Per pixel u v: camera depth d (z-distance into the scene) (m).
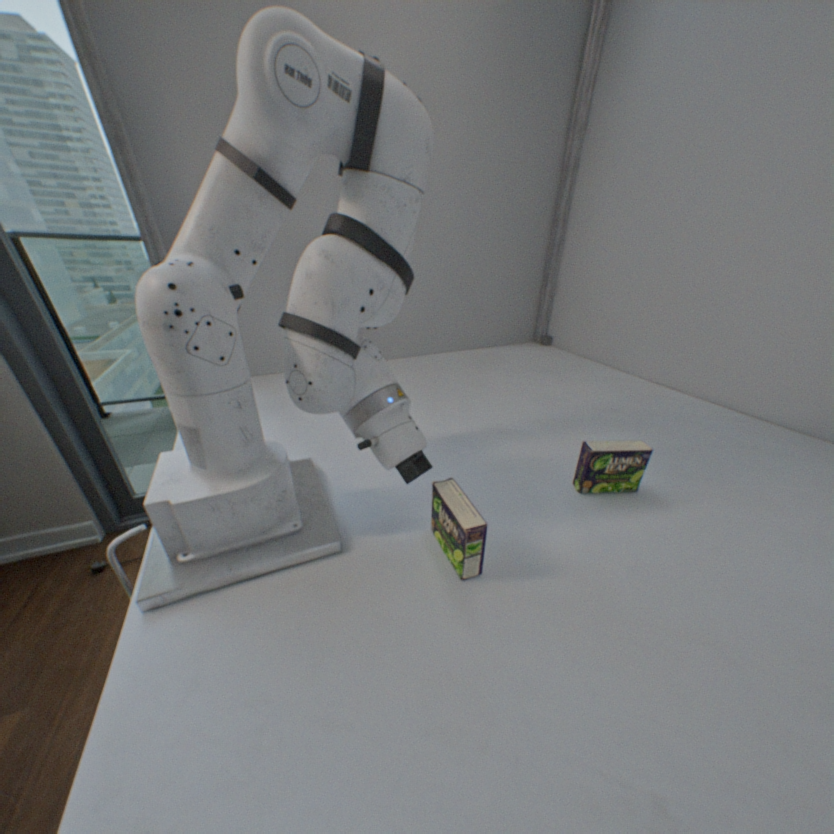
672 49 0.773
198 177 0.734
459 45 0.807
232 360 0.353
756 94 0.671
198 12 0.648
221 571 0.382
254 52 0.264
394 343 1.054
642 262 0.891
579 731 0.277
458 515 0.376
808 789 0.256
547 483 0.547
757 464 0.596
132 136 0.678
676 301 0.838
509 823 0.236
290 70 0.269
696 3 0.728
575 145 0.974
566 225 1.068
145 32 0.636
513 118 0.912
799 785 0.257
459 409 0.771
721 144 0.723
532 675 0.310
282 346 0.937
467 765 0.259
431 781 0.252
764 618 0.361
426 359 1.069
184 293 0.307
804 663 0.326
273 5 0.678
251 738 0.272
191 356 0.328
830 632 0.351
